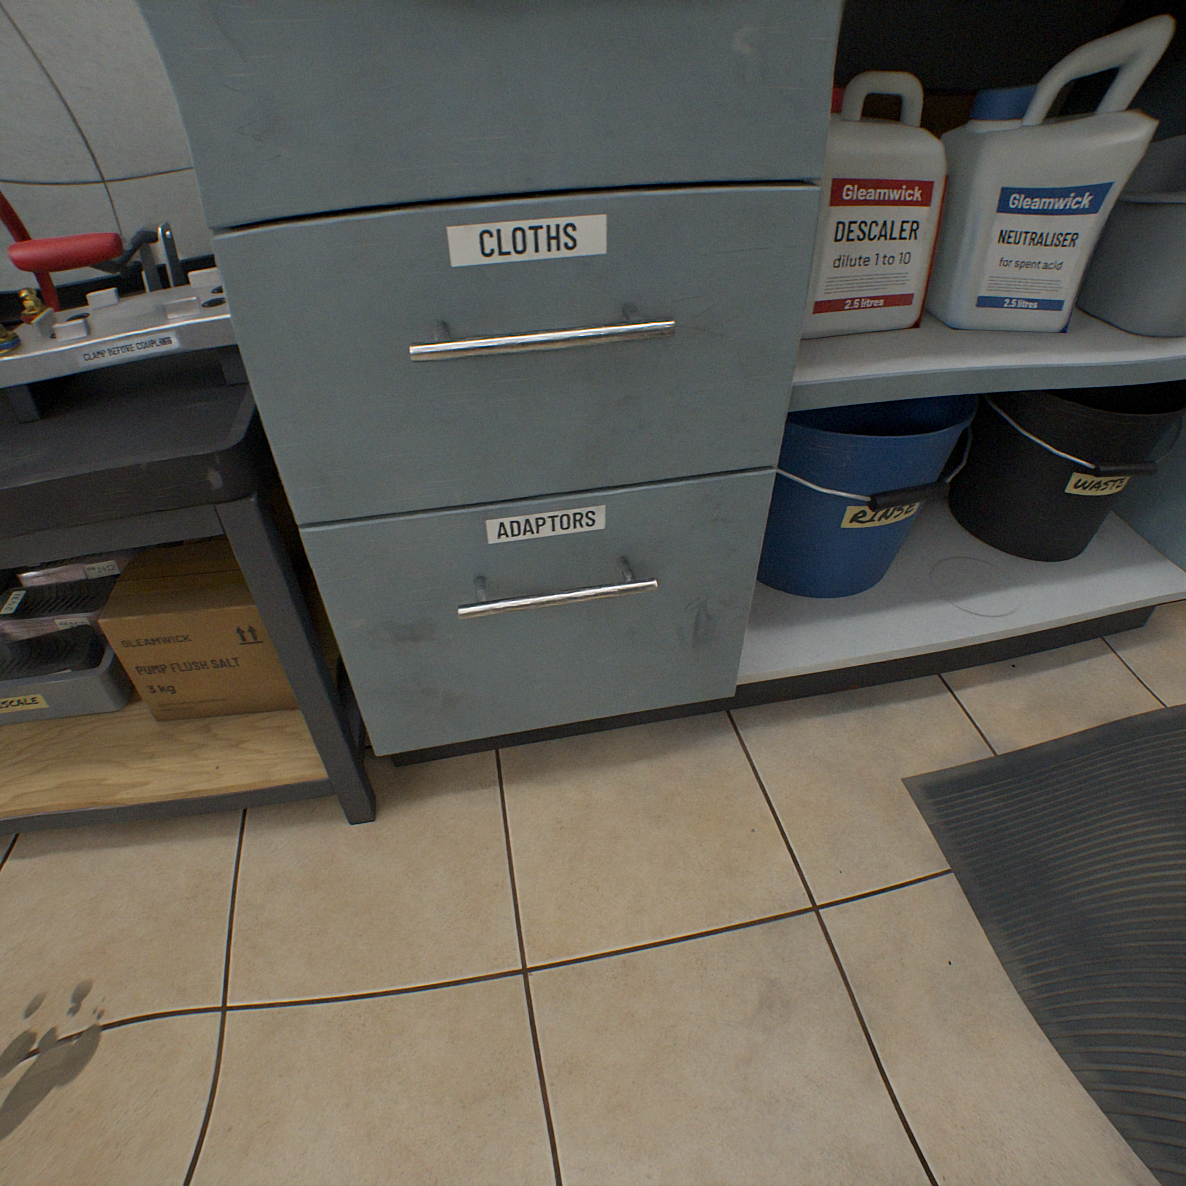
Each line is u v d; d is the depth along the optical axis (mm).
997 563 923
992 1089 567
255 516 528
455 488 546
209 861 763
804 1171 529
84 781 722
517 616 643
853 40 881
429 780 841
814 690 914
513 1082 592
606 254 456
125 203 861
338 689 955
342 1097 578
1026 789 794
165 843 779
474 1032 628
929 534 975
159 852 769
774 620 853
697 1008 639
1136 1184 547
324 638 886
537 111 396
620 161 422
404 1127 560
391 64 364
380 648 636
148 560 758
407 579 593
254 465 518
